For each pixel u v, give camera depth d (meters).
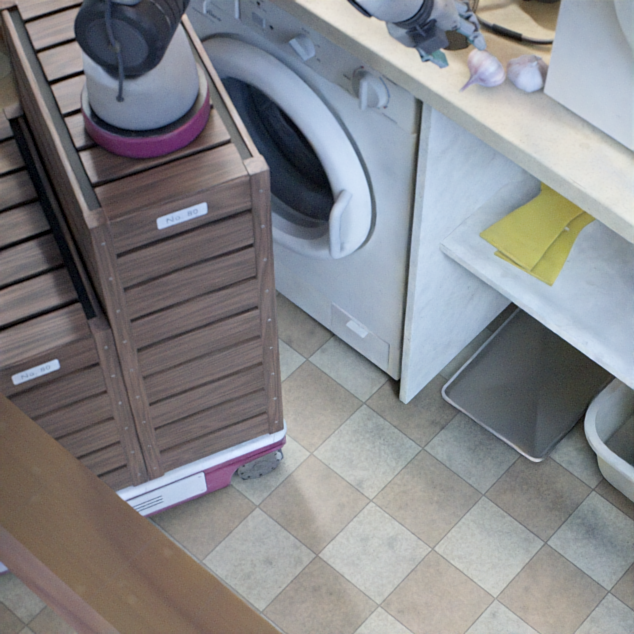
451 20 1.625
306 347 2.707
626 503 2.641
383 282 2.425
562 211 2.334
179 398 2.187
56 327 1.931
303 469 2.588
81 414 2.087
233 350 2.146
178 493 2.424
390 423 2.654
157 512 2.451
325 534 2.534
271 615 2.452
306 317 2.738
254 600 2.460
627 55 1.690
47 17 1.897
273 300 2.080
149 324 1.979
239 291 2.020
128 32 1.613
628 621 2.533
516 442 2.668
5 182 2.036
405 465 2.618
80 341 1.931
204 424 2.292
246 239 1.922
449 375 2.718
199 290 1.970
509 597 2.525
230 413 2.303
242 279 1.998
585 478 2.654
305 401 2.653
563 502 2.625
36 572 0.195
